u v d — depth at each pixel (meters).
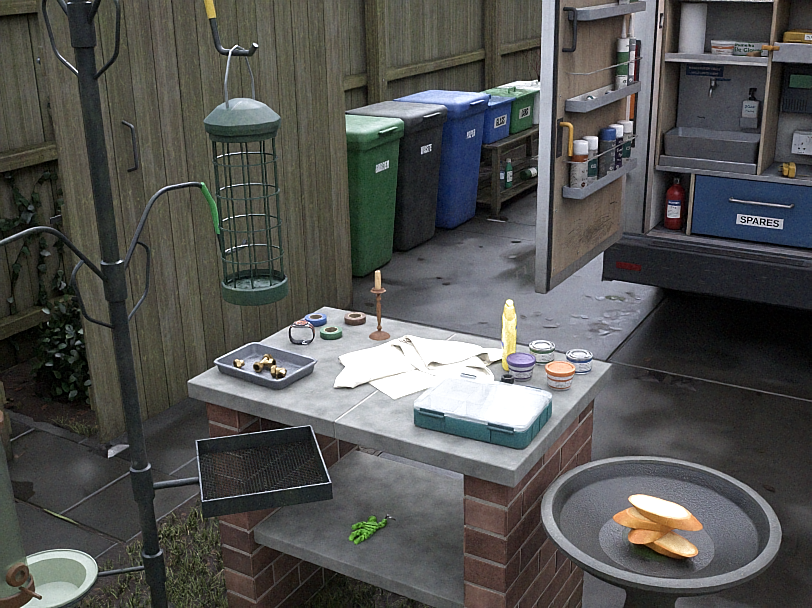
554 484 2.042
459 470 2.008
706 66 4.286
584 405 2.270
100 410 3.543
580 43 3.446
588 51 3.525
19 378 4.297
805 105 4.130
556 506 1.997
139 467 1.471
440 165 6.260
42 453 3.651
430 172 5.975
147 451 3.655
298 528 2.496
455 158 6.201
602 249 4.061
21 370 4.385
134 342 3.640
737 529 1.950
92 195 3.341
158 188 3.617
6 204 4.252
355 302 5.159
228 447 1.617
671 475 2.118
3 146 4.185
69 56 3.153
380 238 5.587
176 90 3.612
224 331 4.098
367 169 5.268
